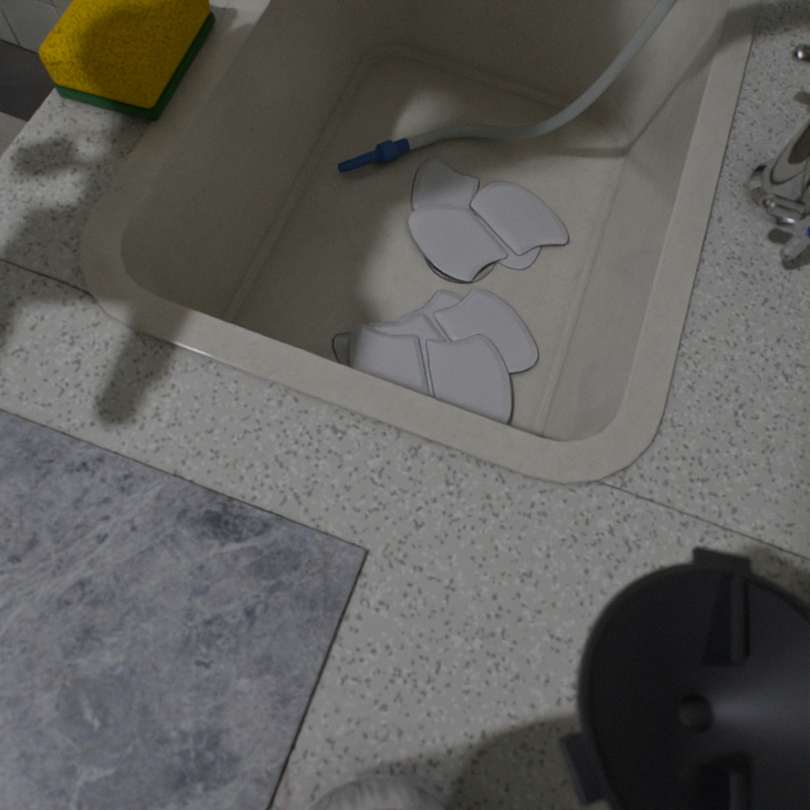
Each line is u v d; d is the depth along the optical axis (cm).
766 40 51.4
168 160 42.8
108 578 33.0
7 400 36.4
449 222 63.7
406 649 33.1
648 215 50.1
